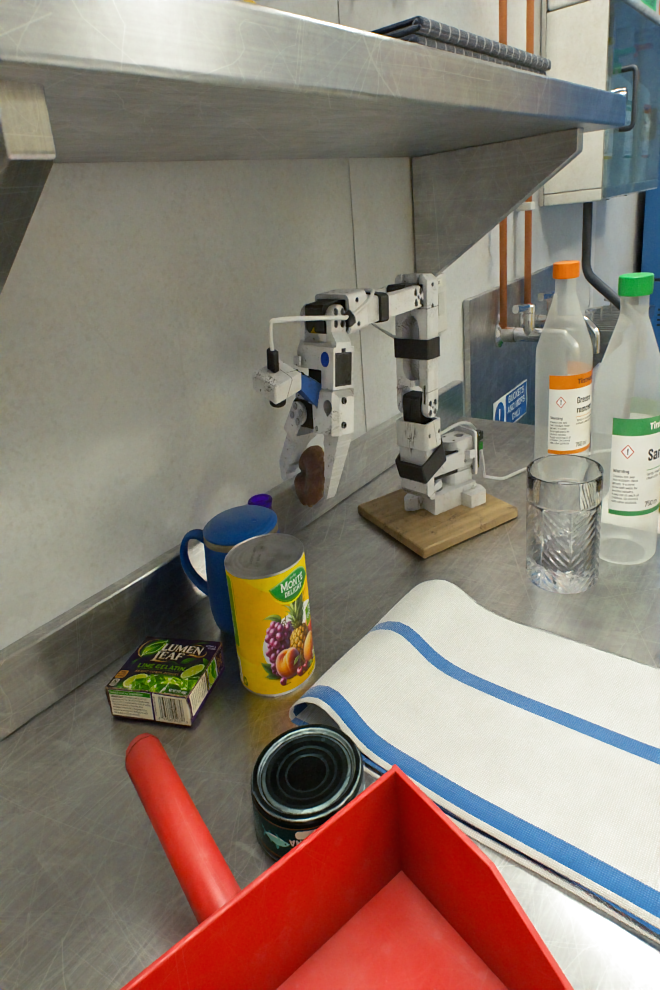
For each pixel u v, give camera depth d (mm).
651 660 554
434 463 791
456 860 347
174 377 688
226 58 323
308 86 375
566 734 481
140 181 628
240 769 495
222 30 319
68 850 446
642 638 581
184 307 689
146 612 664
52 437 584
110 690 556
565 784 439
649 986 332
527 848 401
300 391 633
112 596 628
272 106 405
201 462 733
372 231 956
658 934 349
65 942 387
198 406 720
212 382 733
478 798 437
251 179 746
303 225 829
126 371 639
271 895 332
